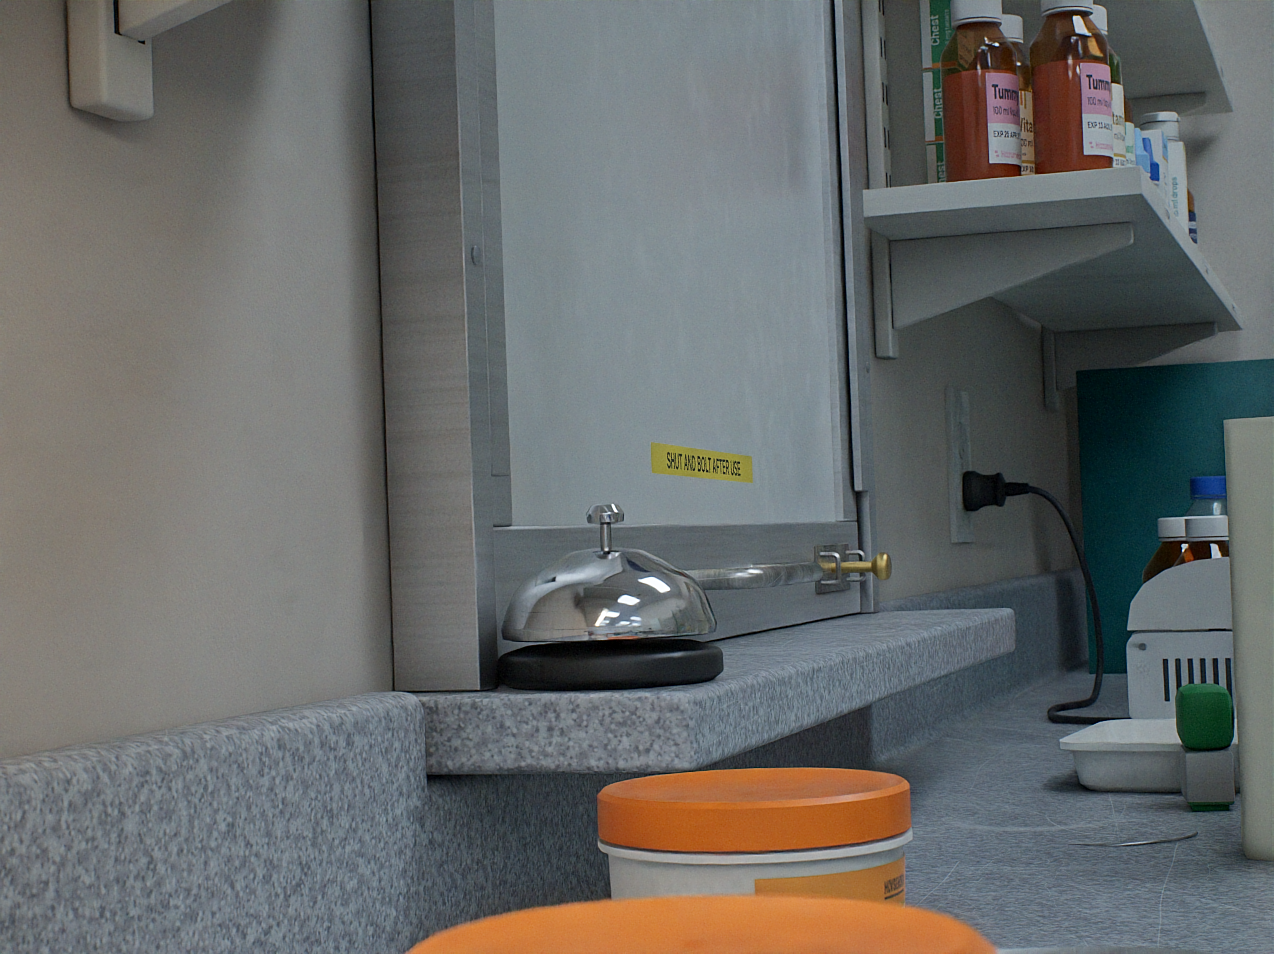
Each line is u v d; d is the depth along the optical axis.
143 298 0.632
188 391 0.653
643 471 0.988
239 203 0.688
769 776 0.658
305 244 0.730
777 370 1.219
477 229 0.782
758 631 1.143
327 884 0.676
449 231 0.772
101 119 0.615
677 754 0.725
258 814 0.637
